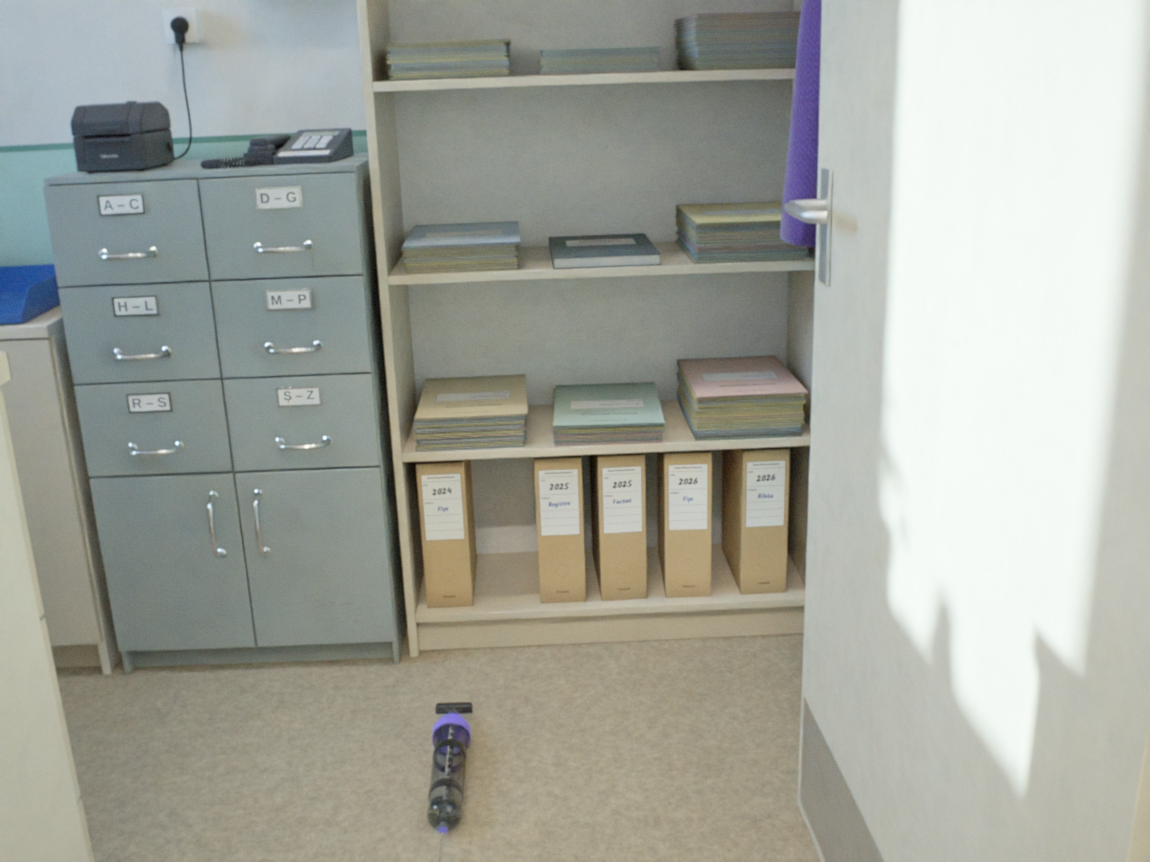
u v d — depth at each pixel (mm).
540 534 2473
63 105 2468
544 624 2535
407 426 2491
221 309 2227
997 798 1107
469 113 2486
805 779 1888
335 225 2186
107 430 2291
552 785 2047
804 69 1994
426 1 2414
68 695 2389
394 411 2346
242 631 2434
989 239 1067
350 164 2185
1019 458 1027
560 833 1916
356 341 2255
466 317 2620
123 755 2169
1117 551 862
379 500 2356
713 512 2784
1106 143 847
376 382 2321
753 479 2452
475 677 2422
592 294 2614
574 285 2607
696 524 2478
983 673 1131
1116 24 821
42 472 2309
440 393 2527
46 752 1252
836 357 1596
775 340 2661
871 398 1449
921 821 1330
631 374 2674
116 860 1872
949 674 1223
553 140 2509
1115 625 869
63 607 2399
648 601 2517
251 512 2354
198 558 2381
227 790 2055
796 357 2564
